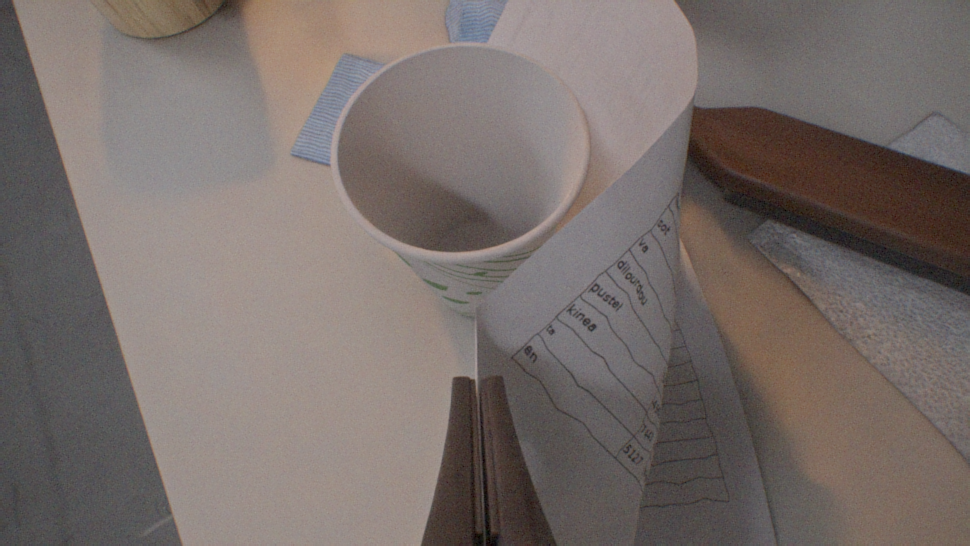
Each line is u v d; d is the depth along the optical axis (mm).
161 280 245
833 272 233
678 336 225
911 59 282
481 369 113
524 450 122
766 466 204
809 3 300
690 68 131
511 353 117
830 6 299
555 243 111
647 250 121
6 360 1110
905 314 225
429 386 221
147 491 997
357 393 221
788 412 212
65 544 965
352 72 286
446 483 69
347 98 280
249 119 281
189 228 256
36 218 1247
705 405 212
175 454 214
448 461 73
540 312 116
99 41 308
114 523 977
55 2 322
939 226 203
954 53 282
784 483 202
